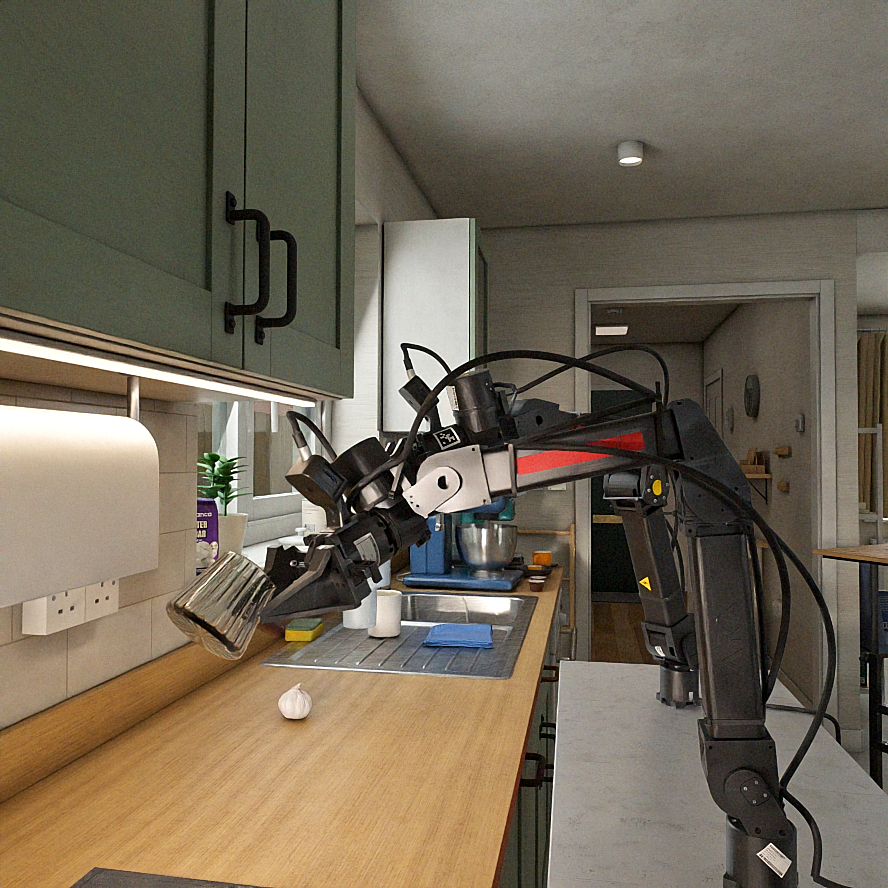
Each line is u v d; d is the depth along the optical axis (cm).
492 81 228.3
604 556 740.8
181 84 71.2
